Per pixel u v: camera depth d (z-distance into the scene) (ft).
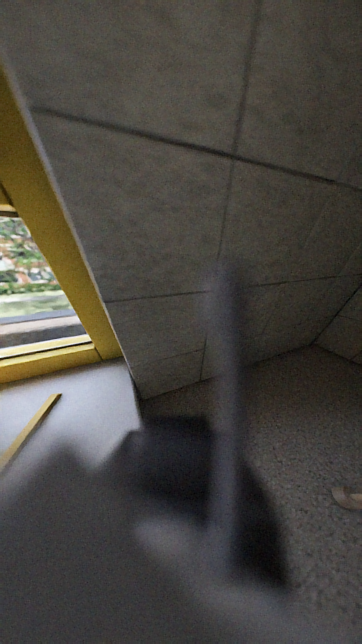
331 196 0.593
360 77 0.400
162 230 0.447
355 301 1.258
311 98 0.389
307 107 0.397
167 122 0.325
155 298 0.582
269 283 0.780
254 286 0.754
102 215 0.378
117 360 1.080
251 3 0.276
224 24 0.279
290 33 0.313
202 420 0.241
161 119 0.319
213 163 0.396
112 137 0.310
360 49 0.367
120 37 0.251
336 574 0.475
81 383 0.892
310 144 0.453
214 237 0.519
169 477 0.172
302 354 1.491
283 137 0.418
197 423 0.233
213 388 1.129
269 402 1.020
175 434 0.213
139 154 0.338
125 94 0.285
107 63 0.260
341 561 0.495
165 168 0.368
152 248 0.467
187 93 0.311
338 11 0.319
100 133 0.302
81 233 0.384
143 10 0.244
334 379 1.197
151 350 0.754
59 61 0.244
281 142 0.423
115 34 0.248
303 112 0.400
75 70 0.254
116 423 0.680
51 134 0.282
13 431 0.653
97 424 0.677
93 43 0.246
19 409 0.746
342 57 0.364
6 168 0.454
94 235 0.396
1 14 0.211
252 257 0.633
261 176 0.457
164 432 0.217
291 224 0.605
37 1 0.214
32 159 0.461
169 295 0.606
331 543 0.525
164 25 0.258
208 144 0.370
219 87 0.322
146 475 0.174
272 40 0.310
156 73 0.284
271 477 0.681
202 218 0.468
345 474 0.687
